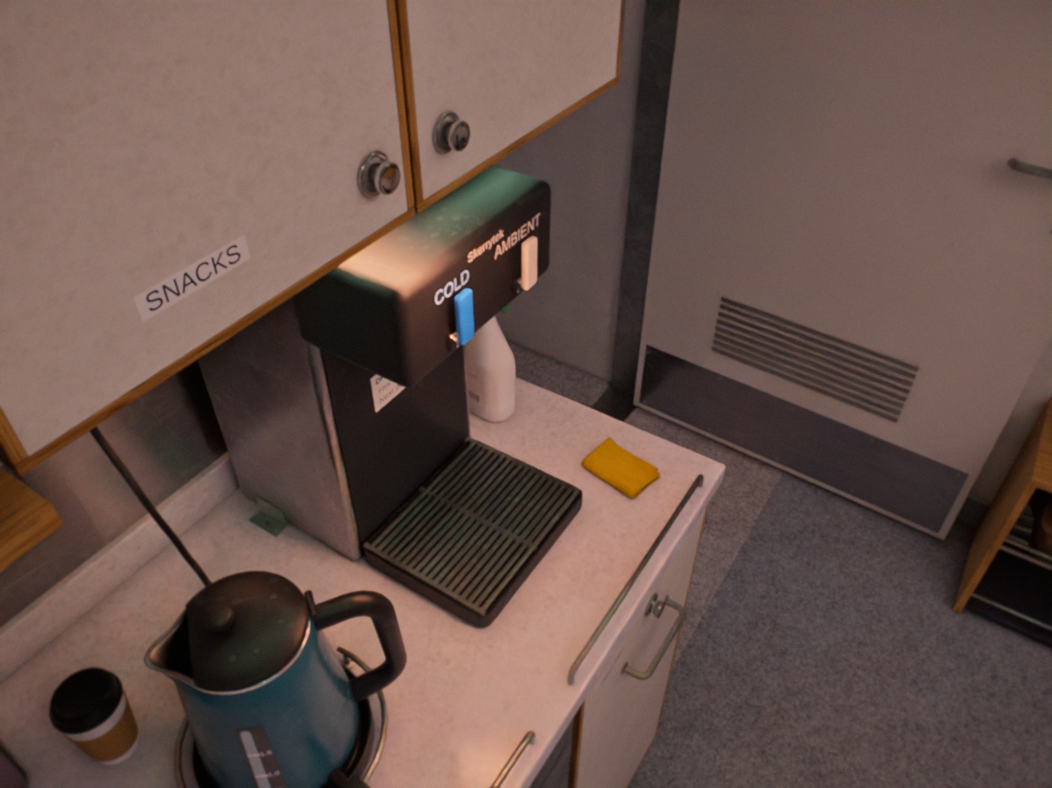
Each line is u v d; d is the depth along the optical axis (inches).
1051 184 61.79
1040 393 75.26
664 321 91.40
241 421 38.21
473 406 47.98
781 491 91.40
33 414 17.60
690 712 71.66
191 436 40.25
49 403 17.83
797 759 68.51
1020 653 76.09
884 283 73.96
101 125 16.57
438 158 26.67
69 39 15.40
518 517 40.89
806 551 85.08
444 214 30.55
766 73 69.79
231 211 20.22
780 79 69.39
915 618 78.97
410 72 23.95
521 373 106.72
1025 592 79.30
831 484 90.19
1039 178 62.05
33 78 15.10
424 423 40.57
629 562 40.48
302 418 34.72
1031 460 70.42
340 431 34.77
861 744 69.49
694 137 77.00
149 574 39.72
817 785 66.87
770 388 87.93
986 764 68.17
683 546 45.71
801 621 78.69
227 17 18.14
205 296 20.49
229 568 40.04
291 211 21.95
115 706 30.61
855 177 70.24
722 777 67.36
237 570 39.95
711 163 77.45
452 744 33.46
